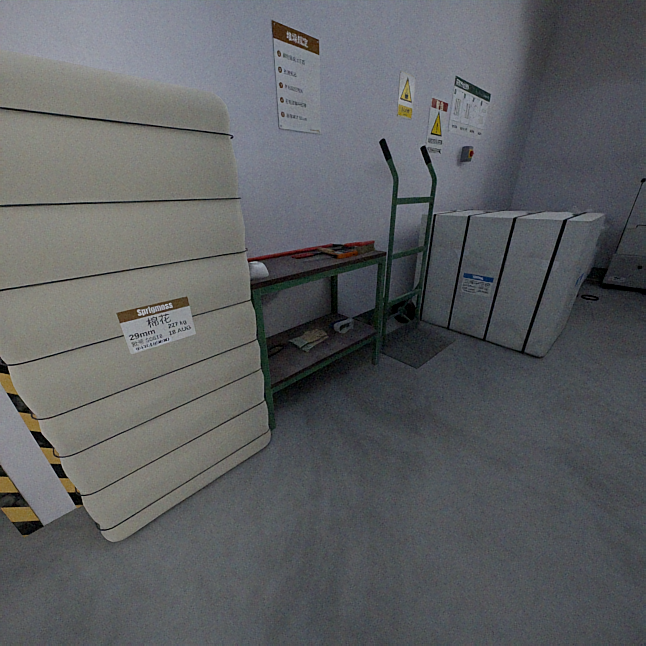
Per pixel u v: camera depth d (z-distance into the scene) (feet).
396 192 5.741
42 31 2.902
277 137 4.912
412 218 8.463
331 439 4.684
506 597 2.833
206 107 2.553
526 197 13.370
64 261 2.222
